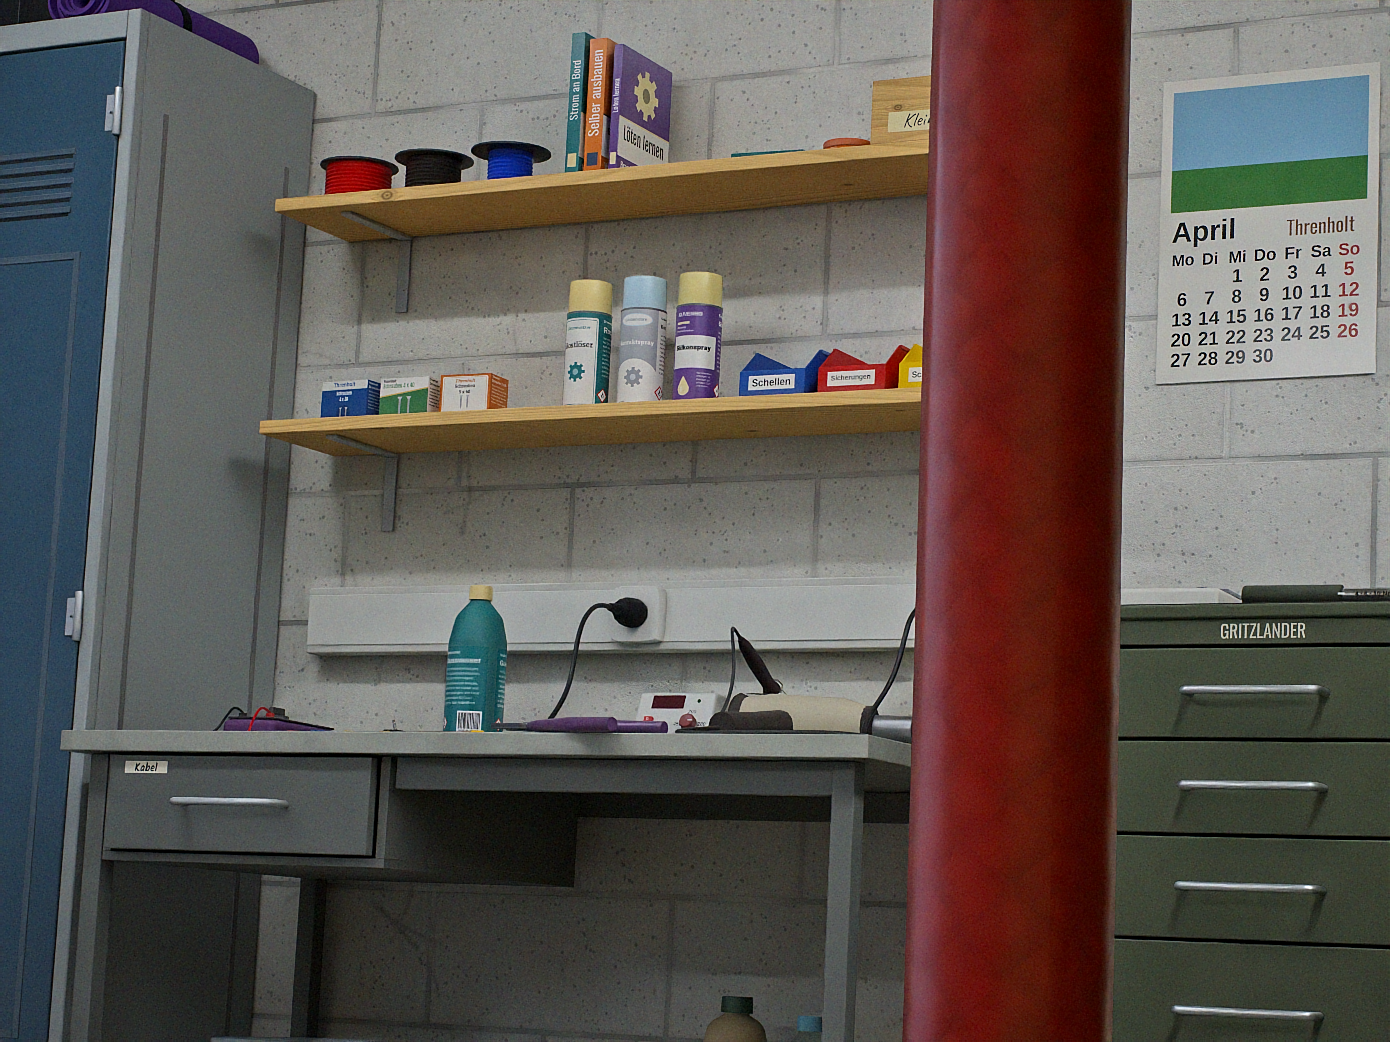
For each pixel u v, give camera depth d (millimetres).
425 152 4617
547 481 4601
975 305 180
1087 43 182
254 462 4737
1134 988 3566
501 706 4396
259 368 4755
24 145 4582
